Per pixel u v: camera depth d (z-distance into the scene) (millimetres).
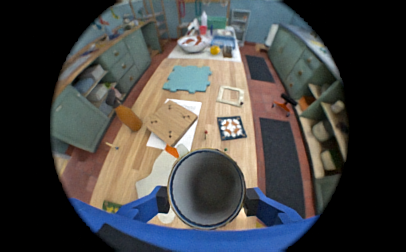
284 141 1294
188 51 935
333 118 883
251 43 2802
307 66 1165
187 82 645
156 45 2478
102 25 1351
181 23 2552
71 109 877
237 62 783
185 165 99
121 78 1546
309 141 1154
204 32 1185
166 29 2653
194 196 115
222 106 554
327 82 1088
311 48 1033
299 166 1115
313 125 1271
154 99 599
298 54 1327
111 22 1497
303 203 898
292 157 1179
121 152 442
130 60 1646
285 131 1369
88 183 1075
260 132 1384
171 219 313
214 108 549
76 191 1006
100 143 1365
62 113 782
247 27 2442
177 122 472
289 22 2008
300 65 1304
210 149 87
